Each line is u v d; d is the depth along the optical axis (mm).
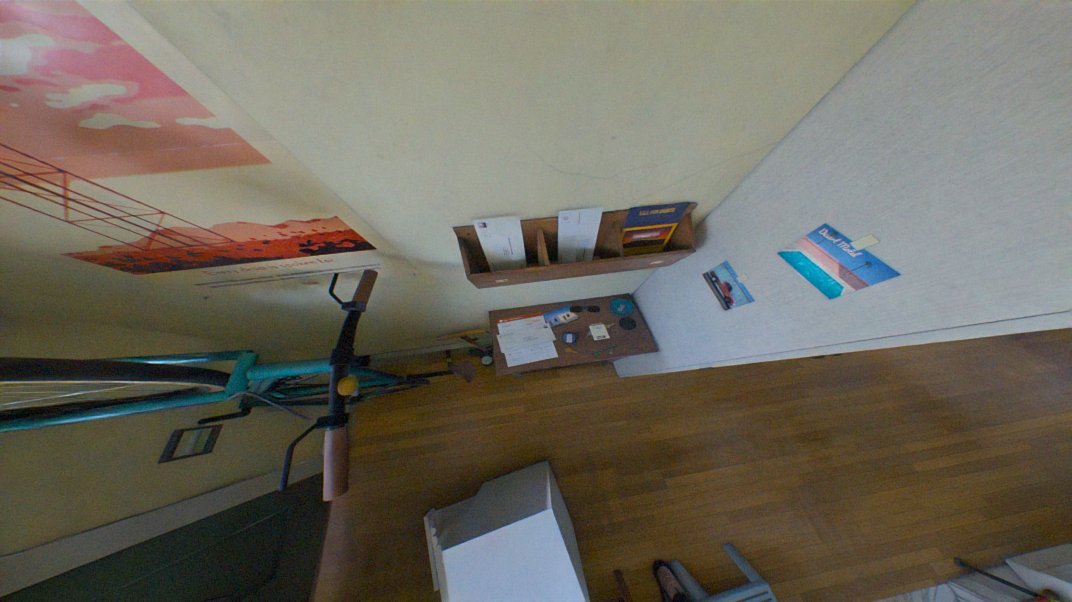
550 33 276
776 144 472
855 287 402
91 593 646
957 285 308
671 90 352
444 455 1466
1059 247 246
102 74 255
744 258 585
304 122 323
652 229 651
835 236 413
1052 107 236
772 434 1519
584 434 1524
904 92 316
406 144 370
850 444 1488
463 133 366
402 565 1216
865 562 1215
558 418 1574
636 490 1372
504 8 253
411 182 434
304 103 304
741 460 1447
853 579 1183
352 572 1203
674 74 333
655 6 268
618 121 384
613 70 318
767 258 532
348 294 799
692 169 501
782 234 493
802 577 1188
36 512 600
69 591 619
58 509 627
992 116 265
